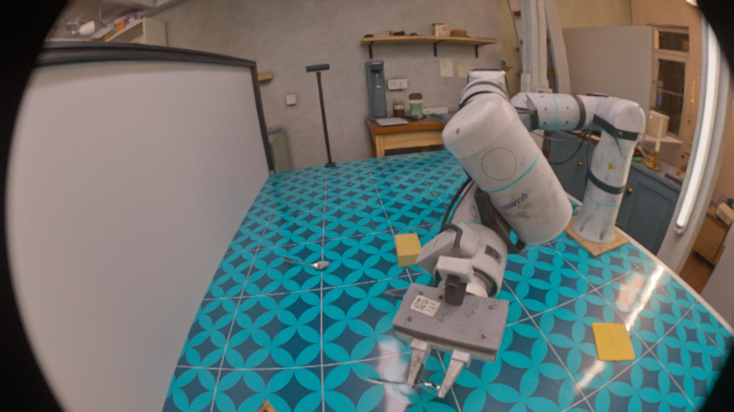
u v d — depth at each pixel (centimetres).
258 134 130.2
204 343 47.3
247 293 62.3
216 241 74.3
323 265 70.7
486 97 30.2
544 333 44.6
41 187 16.3
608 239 63.6
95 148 27.9
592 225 65.6
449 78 195.7
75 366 16.3
